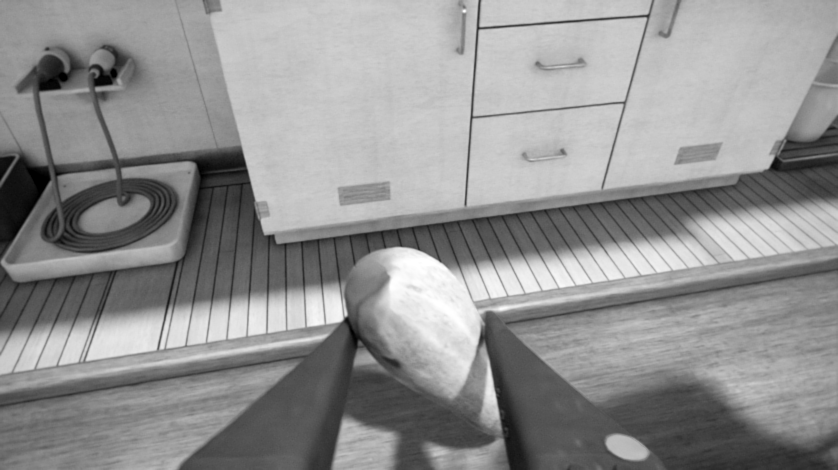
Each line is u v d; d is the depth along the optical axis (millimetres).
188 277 1552
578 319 450
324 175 1446
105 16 1588
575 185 1651
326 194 1488
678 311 456
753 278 472
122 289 1514
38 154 1815
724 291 475
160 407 388
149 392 398
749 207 1797
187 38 1673
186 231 1671
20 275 1521
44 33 1585
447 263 1590
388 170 1477
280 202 1474
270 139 1347
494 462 353
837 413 379
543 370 161
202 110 1831
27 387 380
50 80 1527
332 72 1267
